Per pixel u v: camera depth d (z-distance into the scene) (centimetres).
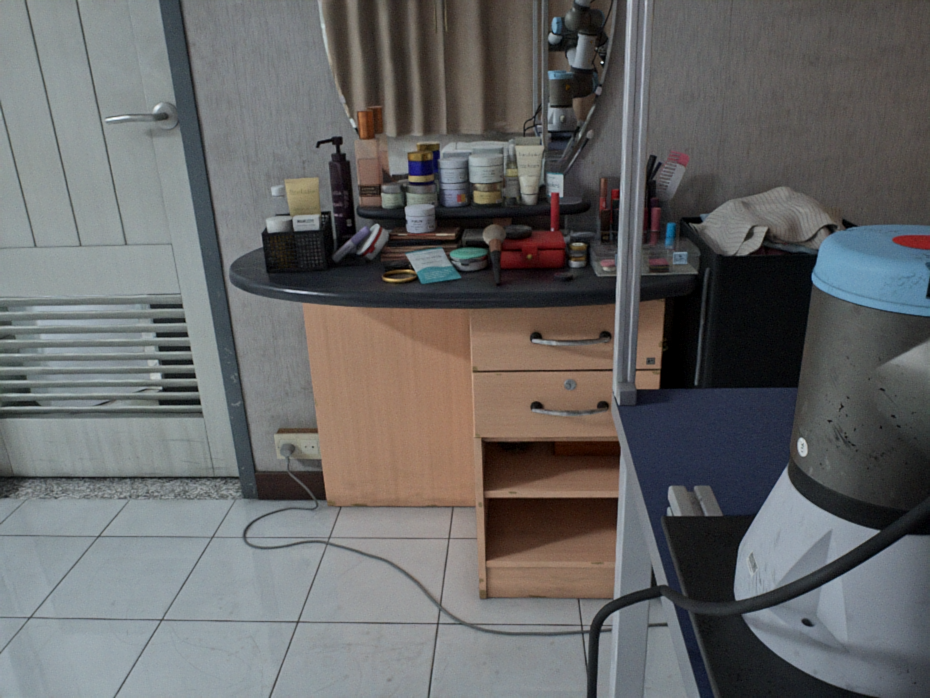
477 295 131.9
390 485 197.0
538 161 157.6
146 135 180.4
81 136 181.4
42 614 165.0
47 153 183.4
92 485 214.6
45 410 211.3
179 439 211.2
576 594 163.2
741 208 147.2
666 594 40.0
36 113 179.9
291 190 149.9
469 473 194.3
